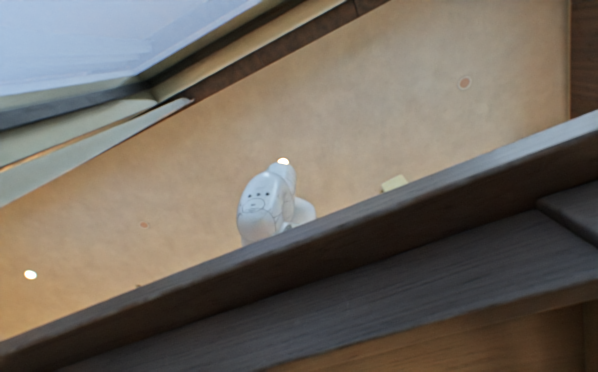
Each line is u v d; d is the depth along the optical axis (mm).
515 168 204
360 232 232
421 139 2408
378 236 234
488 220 227
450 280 201
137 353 287
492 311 178
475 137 2405
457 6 1929
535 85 2197
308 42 1676
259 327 244
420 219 226
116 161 2476
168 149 2425
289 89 2188
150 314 282
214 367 230
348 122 2326
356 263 249
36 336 308
